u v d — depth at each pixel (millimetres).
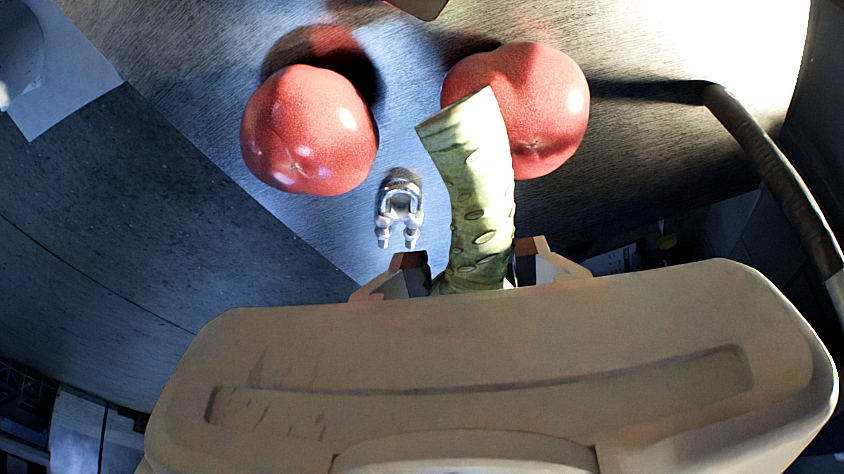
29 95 303
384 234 315
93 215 1182
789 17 125
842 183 294
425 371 83
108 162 956
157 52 165
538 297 98
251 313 119
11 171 866
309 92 162
